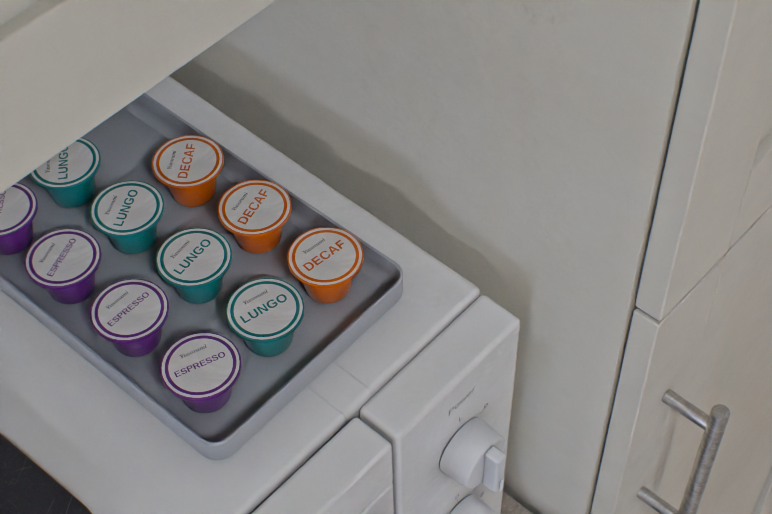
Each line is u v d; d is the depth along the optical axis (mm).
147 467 723
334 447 731
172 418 716
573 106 685
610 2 620
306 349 766
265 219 788
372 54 786
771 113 729
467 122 760
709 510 1306
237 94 937
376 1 750
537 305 829
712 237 741
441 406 758
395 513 805
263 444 730
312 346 767
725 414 826
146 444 732
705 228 720
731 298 892
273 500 711
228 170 851
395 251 814
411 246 816
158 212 793
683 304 771
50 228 826
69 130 563
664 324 762
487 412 825
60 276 764
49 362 767
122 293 755
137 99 882
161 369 723
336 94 843
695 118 631
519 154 744
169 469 722
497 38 695
